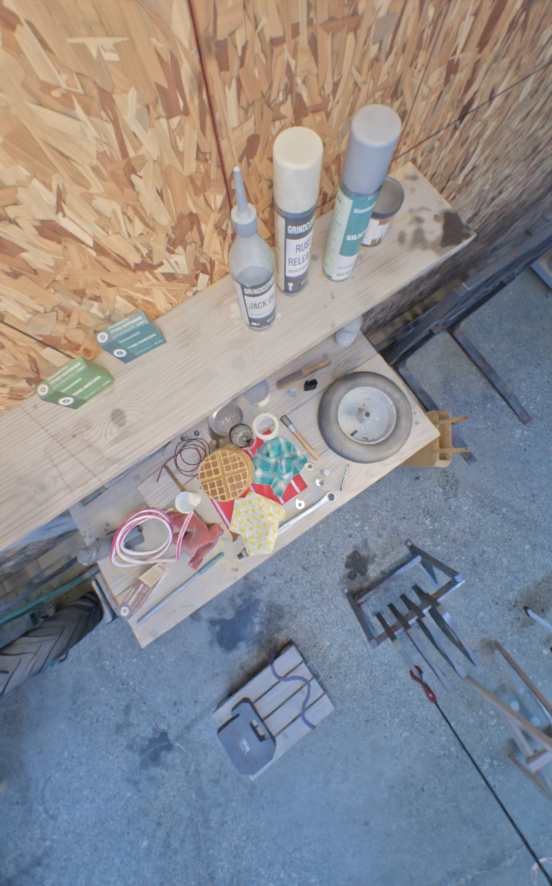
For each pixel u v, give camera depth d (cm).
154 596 85.9
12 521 41.3
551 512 170.6
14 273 28.8
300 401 94.6
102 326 41.2
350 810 149.0
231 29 23.0
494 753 151.6
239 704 141.9
